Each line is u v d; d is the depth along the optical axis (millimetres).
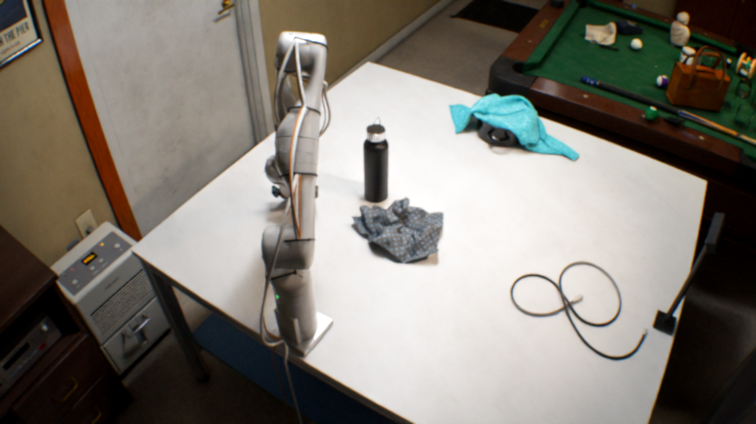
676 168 1966
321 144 1927
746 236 1937
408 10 4099
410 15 4160
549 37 2461
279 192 1653
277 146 1152
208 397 2017
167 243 1583
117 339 1939
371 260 1535
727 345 2110
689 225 1617
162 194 2622
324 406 1754
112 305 1857
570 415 1173
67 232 2055
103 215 2213
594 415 1167
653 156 2003
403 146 1914
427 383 1252
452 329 1363
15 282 1425
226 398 2017
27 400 1456
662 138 1920
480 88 3641
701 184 1766
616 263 1510
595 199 1710
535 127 1879
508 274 1491
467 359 1298
